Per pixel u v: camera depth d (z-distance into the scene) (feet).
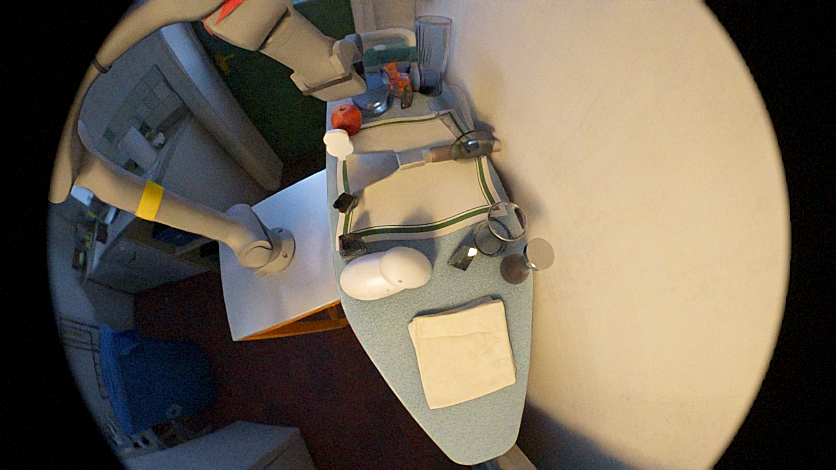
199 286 3.774
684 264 0.330
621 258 0.619
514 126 1.131
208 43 1.403
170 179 1.671
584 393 0.832
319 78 0.776
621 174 0.545
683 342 0.298
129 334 1.245
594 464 0.558
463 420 0.836
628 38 0.256
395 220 1.188
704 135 0.172
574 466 0.737
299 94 3.321
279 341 3.501
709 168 0.189
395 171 1.222
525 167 1.162
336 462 2.648
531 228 1.266
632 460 0.307
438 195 1.242
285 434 2.434
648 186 0.440
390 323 1.009
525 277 0.958
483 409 0.854
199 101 1.830
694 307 0.277
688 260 0.313
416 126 1.439
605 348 0.713
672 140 0.294
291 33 0.449
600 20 0.303
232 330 1.146
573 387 0.943
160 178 1.467
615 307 0.663
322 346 3.519
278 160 4.622
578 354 0.920
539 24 0.571
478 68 1.246
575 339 0.950
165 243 2.331
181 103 1.637
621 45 0.299
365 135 1.412
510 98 1.059
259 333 1.258
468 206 1.219
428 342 0.942
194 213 0.630
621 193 0.567
